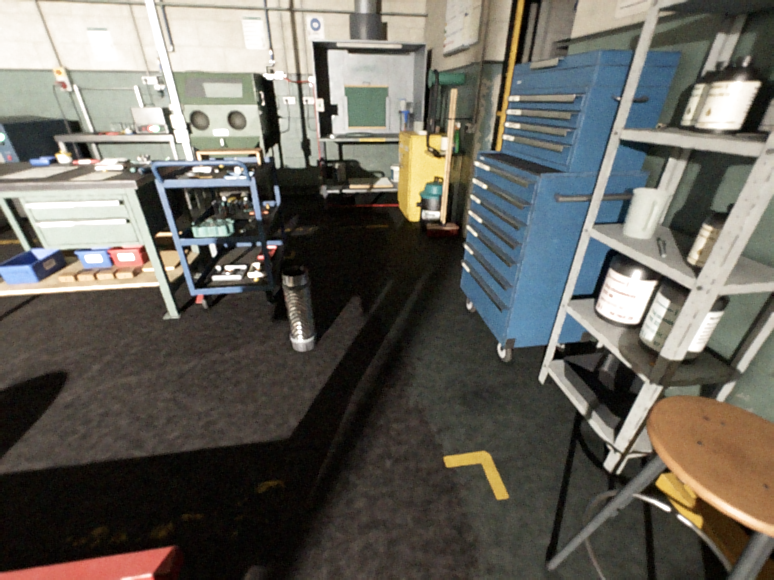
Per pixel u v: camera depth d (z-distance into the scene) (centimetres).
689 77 118.8
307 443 137.3
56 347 188.8
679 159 123.0
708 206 115.5
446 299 237.2
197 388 162.9
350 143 473.8
